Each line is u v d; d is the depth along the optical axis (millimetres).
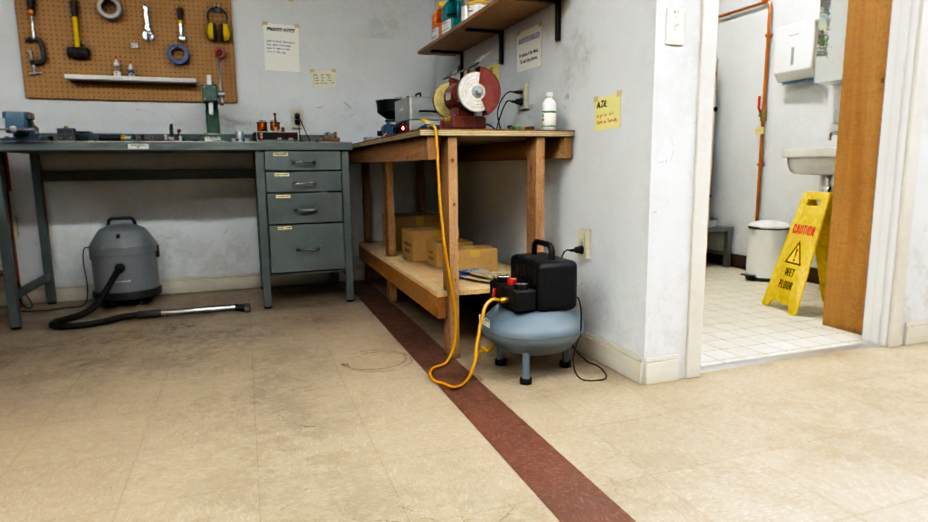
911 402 1959
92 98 3497
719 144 4602
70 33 3418
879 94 2576
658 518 1333
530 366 2350
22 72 3369
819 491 1436
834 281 2829
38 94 3408
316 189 3342
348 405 1985
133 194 3656
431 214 3789
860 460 1583
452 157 2334
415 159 2462
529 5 2597
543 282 2120
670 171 2064
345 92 3986
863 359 2391
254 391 2118
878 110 2584
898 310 2523
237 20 3713
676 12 1978
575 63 2447
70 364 2435
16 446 1715
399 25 4043
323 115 3960
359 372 2303
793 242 3209
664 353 2163
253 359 2473
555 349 2135
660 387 2115
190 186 3754
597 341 2402
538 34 2725
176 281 3790
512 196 3103
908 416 1852
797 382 2148
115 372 2333
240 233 3890
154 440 1744
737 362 2359
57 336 2847
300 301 3537
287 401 2024
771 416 1863
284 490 1466
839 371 2257
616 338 2292
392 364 2392
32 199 3487
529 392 2081
